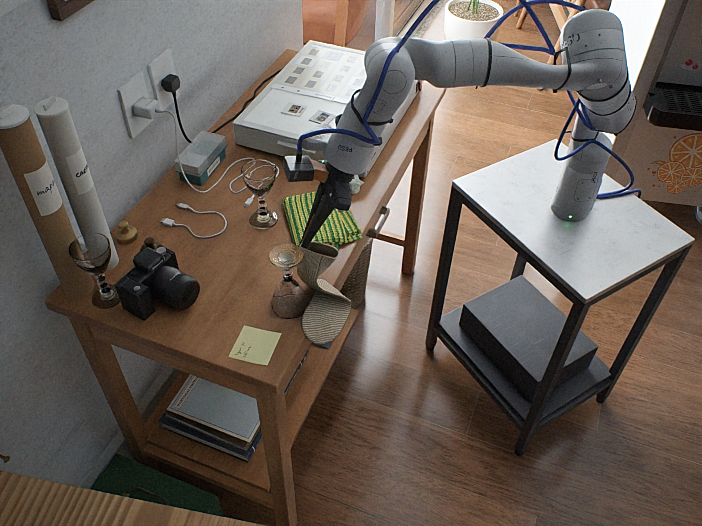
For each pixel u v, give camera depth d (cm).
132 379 173.5
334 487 180.3
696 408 199.6
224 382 126.8
